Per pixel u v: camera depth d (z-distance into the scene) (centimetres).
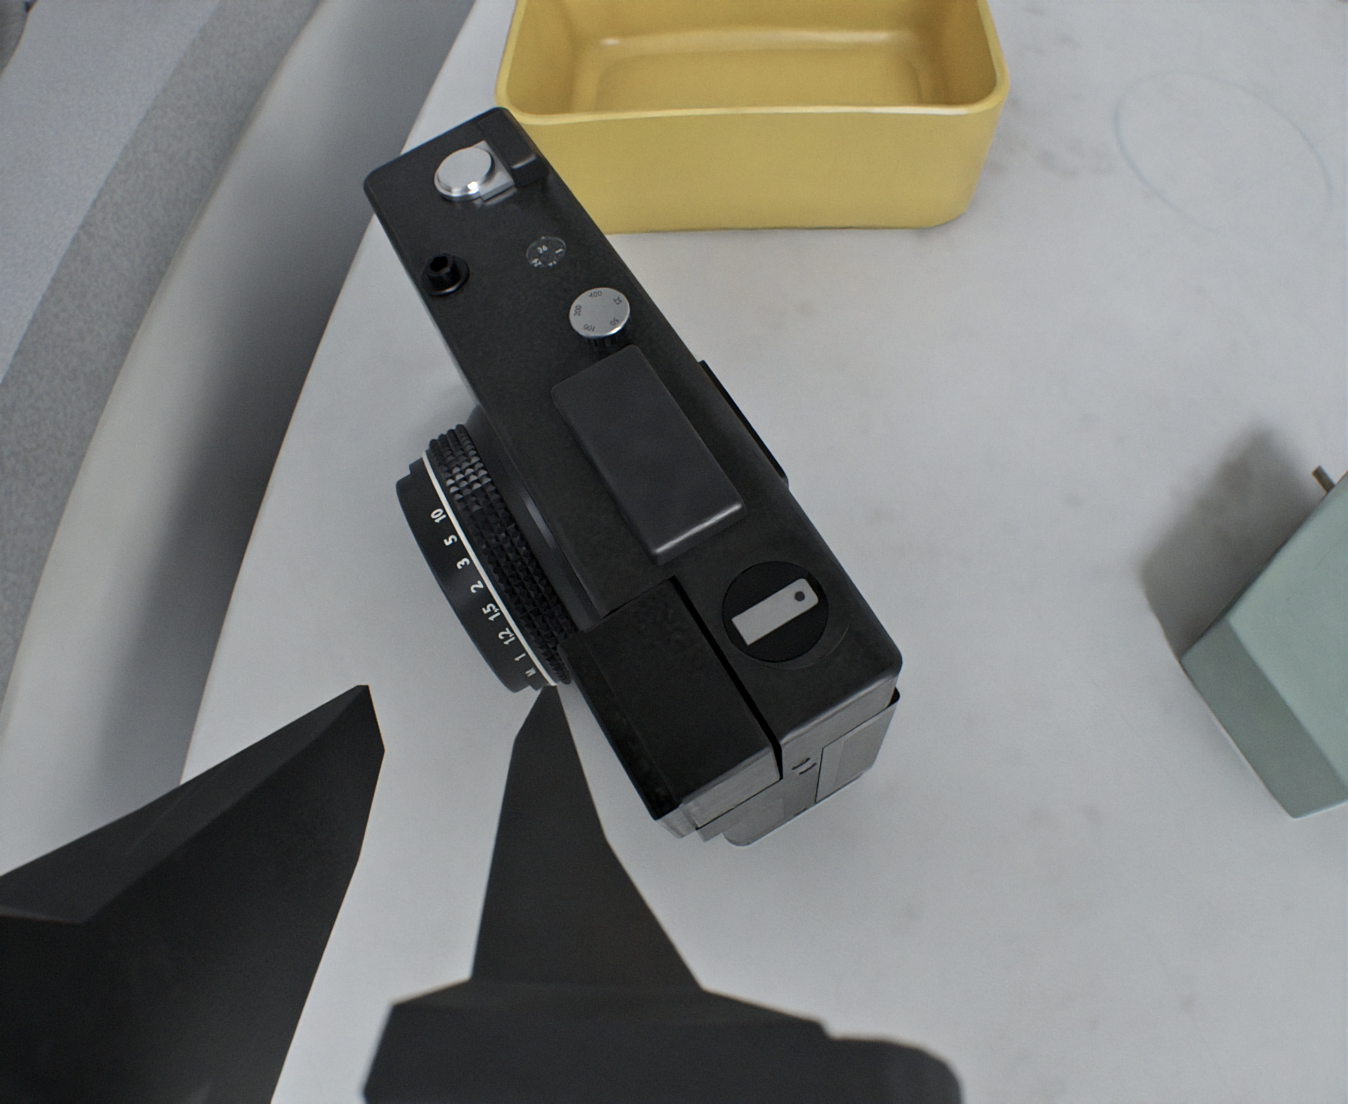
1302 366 22.6
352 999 19.5
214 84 25.1
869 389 23.6
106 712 25.4
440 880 20.4
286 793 10.2
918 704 20.7
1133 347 23.3
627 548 14.4
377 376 25.3
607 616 14.0
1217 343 23.1
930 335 24.0
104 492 24.5
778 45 28.0
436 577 17.0
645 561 14.3
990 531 21.9
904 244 25.1
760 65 27.7
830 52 27.7
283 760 10.3
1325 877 18.0
